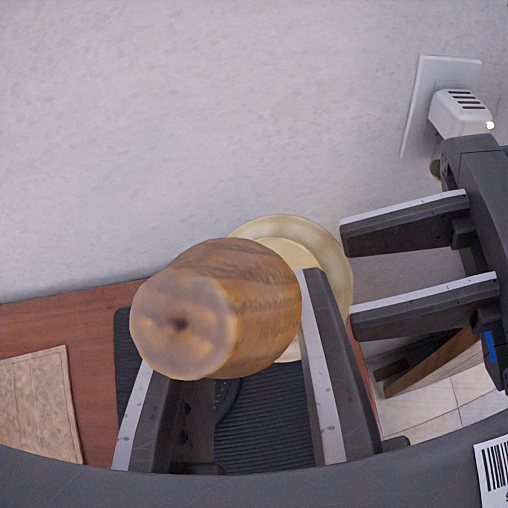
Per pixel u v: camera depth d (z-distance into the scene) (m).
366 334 0.127
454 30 0.188
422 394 0.992
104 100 0.212
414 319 0.115
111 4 0.155
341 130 0.272
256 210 0.343
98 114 0.221
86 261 0.365
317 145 0.283
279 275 0.053
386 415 0.977
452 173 0.156
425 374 0.691
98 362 0.323
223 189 0.311
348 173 0.317
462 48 0.202
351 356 0.060
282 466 0.250
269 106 0.244
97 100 0.211
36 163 0.241
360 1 0.174
